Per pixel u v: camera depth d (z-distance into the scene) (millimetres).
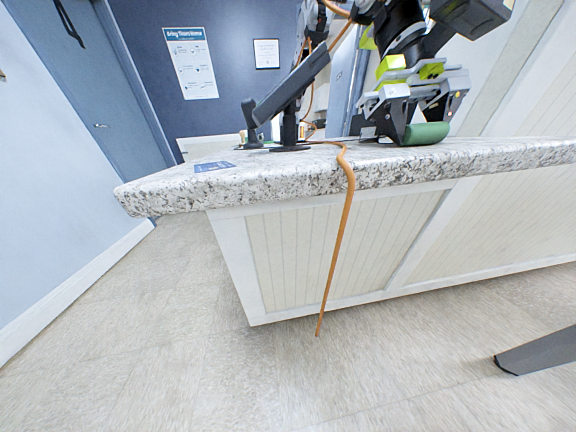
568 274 778
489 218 450
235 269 385
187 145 2071
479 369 505
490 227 477
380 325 639
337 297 583
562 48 224
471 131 303
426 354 548
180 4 1457
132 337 670
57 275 815
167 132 1996
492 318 631
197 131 2040
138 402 497
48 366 600
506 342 560
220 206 158
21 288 692
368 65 1911
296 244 383
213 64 1715
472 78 292
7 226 678
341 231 168
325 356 564
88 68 1198
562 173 390
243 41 1653
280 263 415
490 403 443
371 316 673
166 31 1533
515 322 613
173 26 1523
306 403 469
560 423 406
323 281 502
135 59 1605
